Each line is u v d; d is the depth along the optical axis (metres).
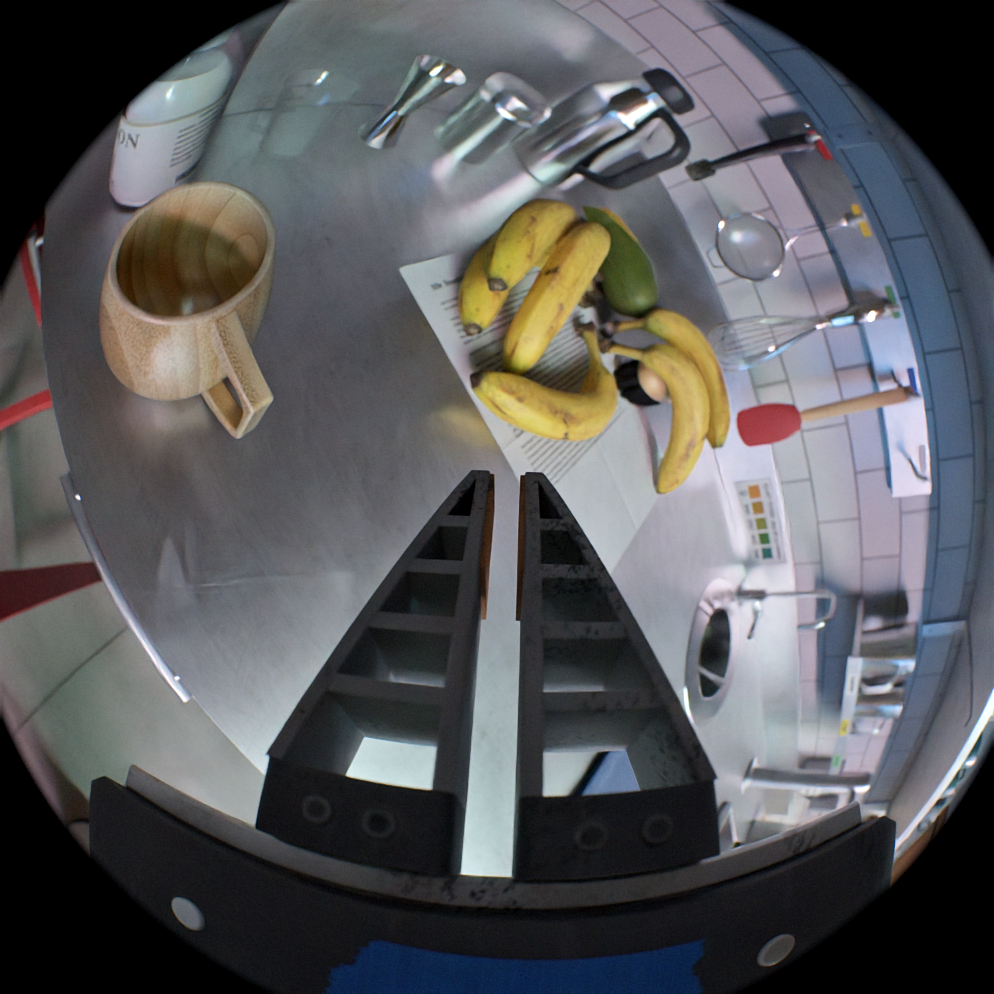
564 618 0.084
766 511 0.570
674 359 0.357
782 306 0.430
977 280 0.150
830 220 0.306
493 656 0.283
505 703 0.285
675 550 0.469
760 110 0.276
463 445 0.285
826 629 0.590
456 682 0.058
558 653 0.068
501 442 0.307
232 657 0.174
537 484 0.097
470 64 0.229
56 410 0.114
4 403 0.424
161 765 0.658
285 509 0.204
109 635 0.651
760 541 0.599
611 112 0.280
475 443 0.292
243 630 0.180
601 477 0.382
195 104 0.085
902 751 0.510
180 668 0.153
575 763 0.327
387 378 0.251
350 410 0.234
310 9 0.084
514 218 0.254
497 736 0.276
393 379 0.254
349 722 0.064
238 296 0.119
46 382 0.542
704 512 0.538
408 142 0.273
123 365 0.112
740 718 0.631
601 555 0.371
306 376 0.216
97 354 0.131
